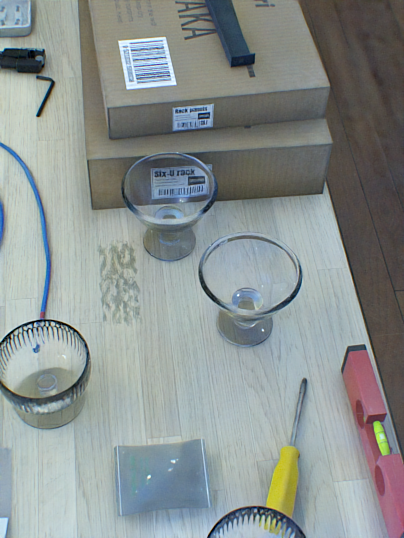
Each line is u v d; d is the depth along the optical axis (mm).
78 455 989
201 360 1069
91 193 1194
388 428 1020
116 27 1208
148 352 1074
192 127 1162
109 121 1134
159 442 1001
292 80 1151
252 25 1220
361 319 1112
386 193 2254
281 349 1081
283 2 1252
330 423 1022
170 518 948
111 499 959
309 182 1218
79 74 1381
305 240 1188
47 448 994
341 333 1098
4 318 1099
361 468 989
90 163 1141
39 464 982
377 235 2168
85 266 1152
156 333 1091
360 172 2297
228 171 1182
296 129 1176
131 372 1056
